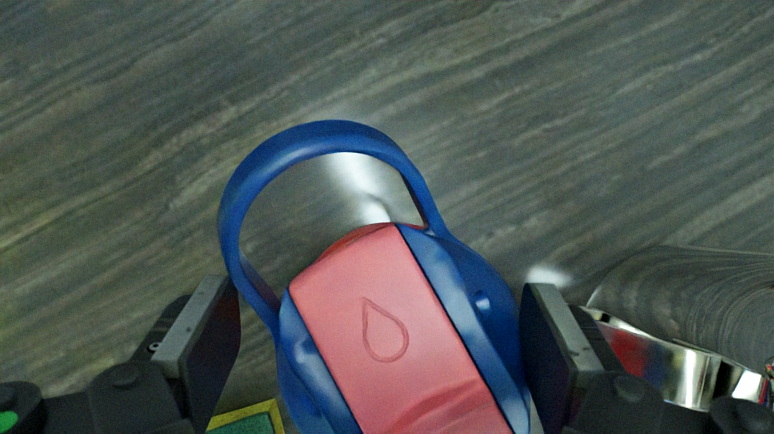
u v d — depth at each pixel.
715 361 0.176
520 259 0.297
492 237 0.296
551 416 0.115
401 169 0.134
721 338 0.187
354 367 0.125
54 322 0.287
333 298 0.127
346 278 0.128
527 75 0.298
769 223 0.302
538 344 0.125
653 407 0.094
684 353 0.176
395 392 0.124
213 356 0.121
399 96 0.295
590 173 0.299
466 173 0.296
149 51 0.291
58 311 0.287
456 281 0.128
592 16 0.300
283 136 0.127
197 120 0.291
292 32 0.293
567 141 0.298
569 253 0.298
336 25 0.294
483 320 0.130
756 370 0.171
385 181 0.295
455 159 0.296
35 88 0.288
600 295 0.281
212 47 0.292
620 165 0.299
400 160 0.133
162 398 0.093
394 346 0.125
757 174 0.302
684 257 0.248
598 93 0.299
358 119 0.294
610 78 0.300
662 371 0.179
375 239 0.129
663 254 0.267
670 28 0.301
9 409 0.089
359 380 0.124
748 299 0.188
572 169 0.298
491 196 0.297
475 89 0.297
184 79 0.291
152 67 0.291
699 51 0.302
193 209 0.291
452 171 0.296
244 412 0.284
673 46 0.301
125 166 0.289
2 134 0.287
